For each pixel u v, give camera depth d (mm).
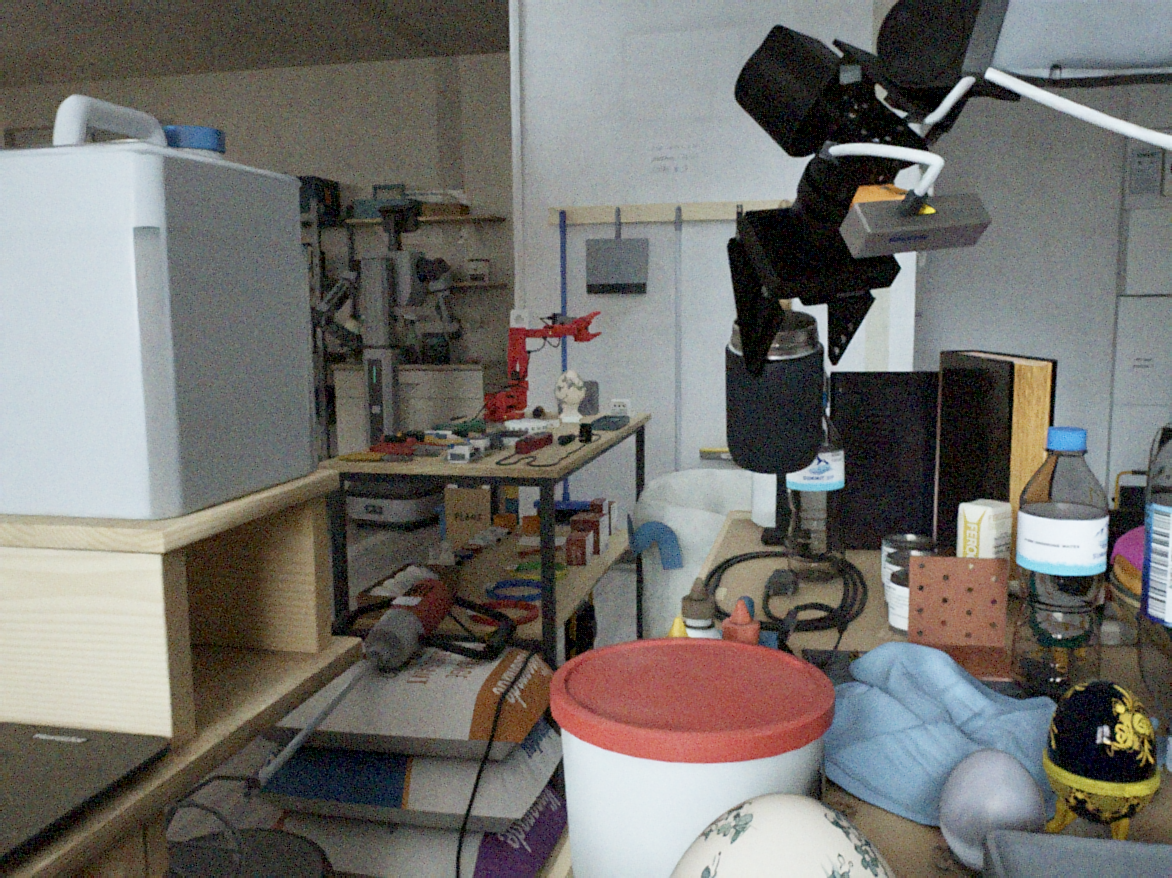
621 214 4172
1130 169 4830
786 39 689
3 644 776
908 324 3995
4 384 759
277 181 880
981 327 5166
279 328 888
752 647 588
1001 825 488
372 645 1829
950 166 5104
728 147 4064
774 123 702
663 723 486
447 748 1746
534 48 4187
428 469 2109
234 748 796
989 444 1066
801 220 723
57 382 748
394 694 1765
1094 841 435
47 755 709
